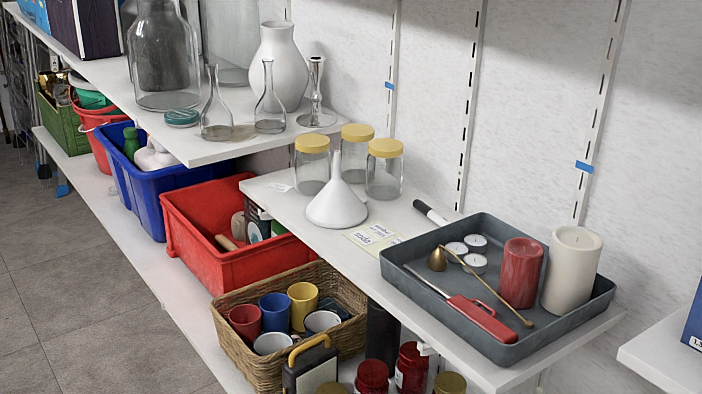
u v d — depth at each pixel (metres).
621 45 0.864
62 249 3.262
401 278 0.950
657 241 0.897
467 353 0.853
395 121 1.309
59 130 2.423
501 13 1.015
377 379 1.261
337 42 1.405
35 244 3.298
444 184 1.235
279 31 1.361
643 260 0.923
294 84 1.393
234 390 1.371
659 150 0.859
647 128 0.865
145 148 1.919
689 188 0.839
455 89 1.143
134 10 1.490
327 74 1.470
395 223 1.157
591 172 0.941
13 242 3.311
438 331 0.892
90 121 2.156
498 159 1.102
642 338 0.702
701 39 0.779
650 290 0.926
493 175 1.122
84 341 2.649
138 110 1.439
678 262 0.879
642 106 0.863
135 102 1.486
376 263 1.040
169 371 2.504
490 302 0.949
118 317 2.790
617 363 1.009
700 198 0.831
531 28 0.976
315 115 1.389
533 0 0.960
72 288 2.971
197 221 1.849
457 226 1.082
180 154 1.233
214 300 1.439
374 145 1.206
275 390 1.344
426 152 1.254
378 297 0.969
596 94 0.901
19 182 3.916
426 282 0.964
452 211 1.201
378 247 1.081
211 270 1.586
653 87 0.843
